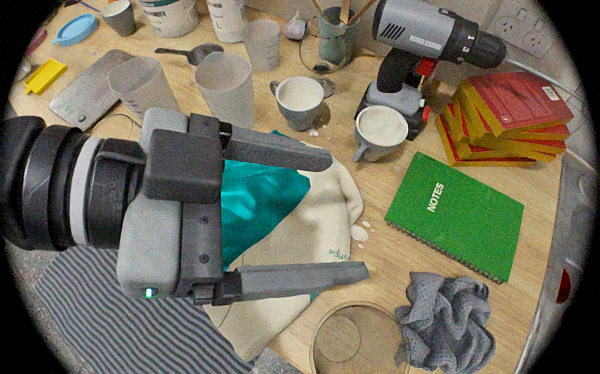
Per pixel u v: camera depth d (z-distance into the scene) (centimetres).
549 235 39.6
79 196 11.1
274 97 53.4
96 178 11.4
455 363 28.6
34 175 9.9
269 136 21.1
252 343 32.0
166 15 57.7
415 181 43.2
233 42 61.4
